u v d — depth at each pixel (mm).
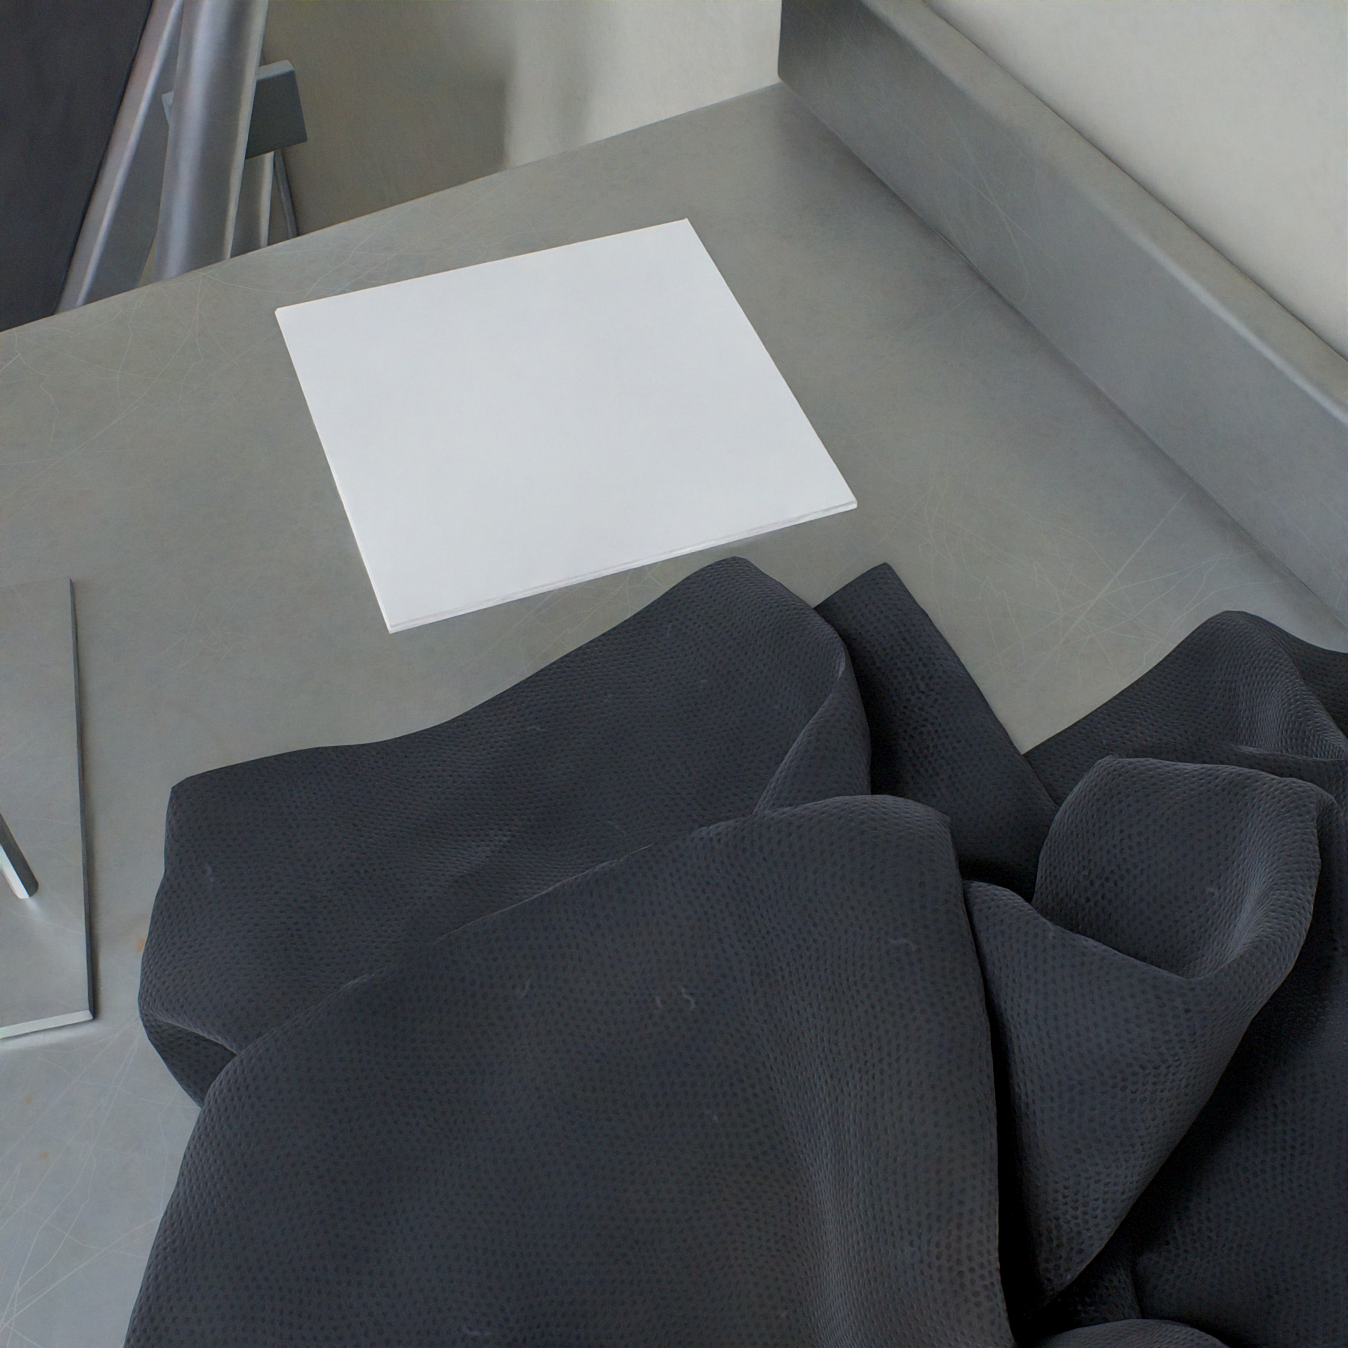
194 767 380
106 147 653
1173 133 425
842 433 451
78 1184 322
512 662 401
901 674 389
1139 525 434
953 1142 267
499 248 492
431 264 487
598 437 444
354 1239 289
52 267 688
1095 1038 270
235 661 399
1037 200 455
